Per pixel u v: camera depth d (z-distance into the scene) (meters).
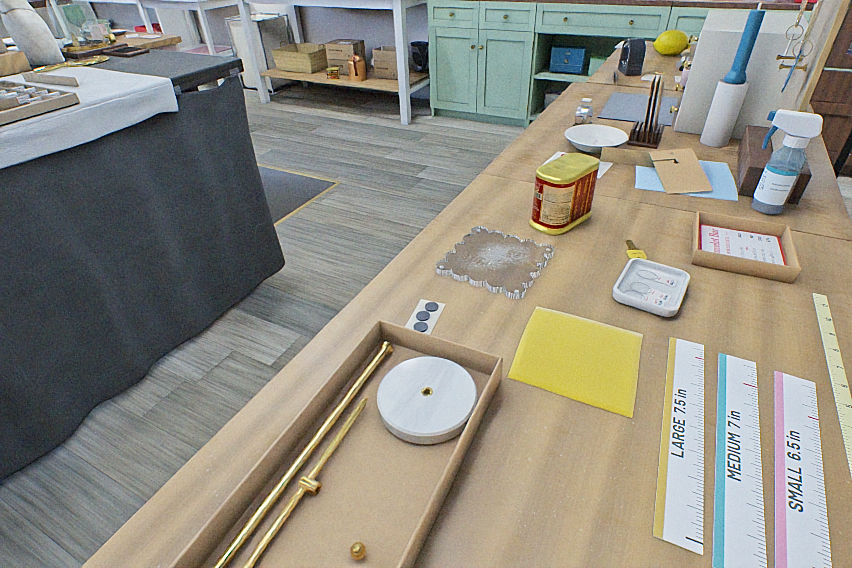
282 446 0.382
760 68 0.849
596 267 0.599
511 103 3.493
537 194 0.650
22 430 1.350
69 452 1.447
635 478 0.372
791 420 0.409
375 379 0.458
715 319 0.515
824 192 0.740
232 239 1.853
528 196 0.759
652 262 0.580
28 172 1.205
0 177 1.157
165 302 1.656
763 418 0.413
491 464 0.386
